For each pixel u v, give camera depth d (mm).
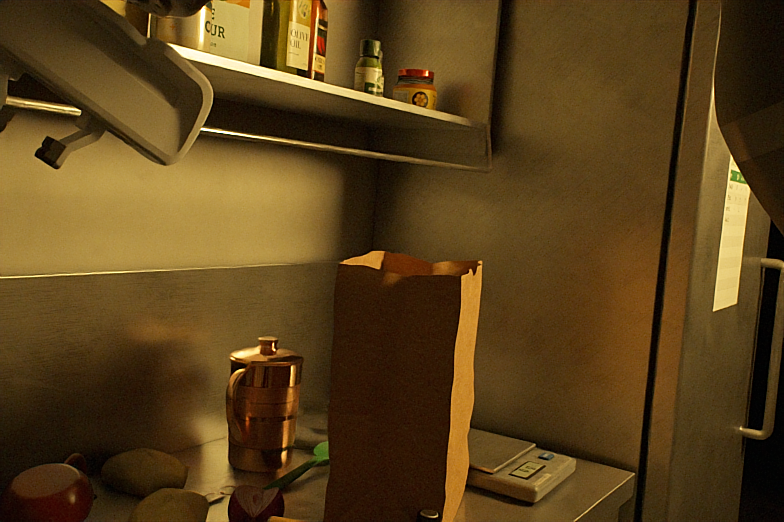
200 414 1349
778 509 3893
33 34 544
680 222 1374
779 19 612
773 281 5687
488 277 1575
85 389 1158
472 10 1542
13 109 1041
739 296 1717
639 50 1407
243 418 1244
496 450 1329
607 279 1443
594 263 1456
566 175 1483
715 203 1444
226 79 1062
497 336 1565
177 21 974
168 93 616
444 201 1628
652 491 1407
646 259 1404
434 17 1589
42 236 1092
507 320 1553
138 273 1212
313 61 1295
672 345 1384
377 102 1225
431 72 1501
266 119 1424
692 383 1446
